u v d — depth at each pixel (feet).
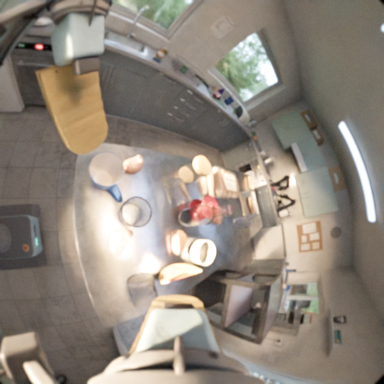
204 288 4.068
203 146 8.157
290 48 2.232
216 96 4.296
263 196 7.066
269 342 1.984
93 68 0.234
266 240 8.239
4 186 1.063
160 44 2.616
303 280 5.083
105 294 0.728
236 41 2.589
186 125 5.752
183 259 1.425
